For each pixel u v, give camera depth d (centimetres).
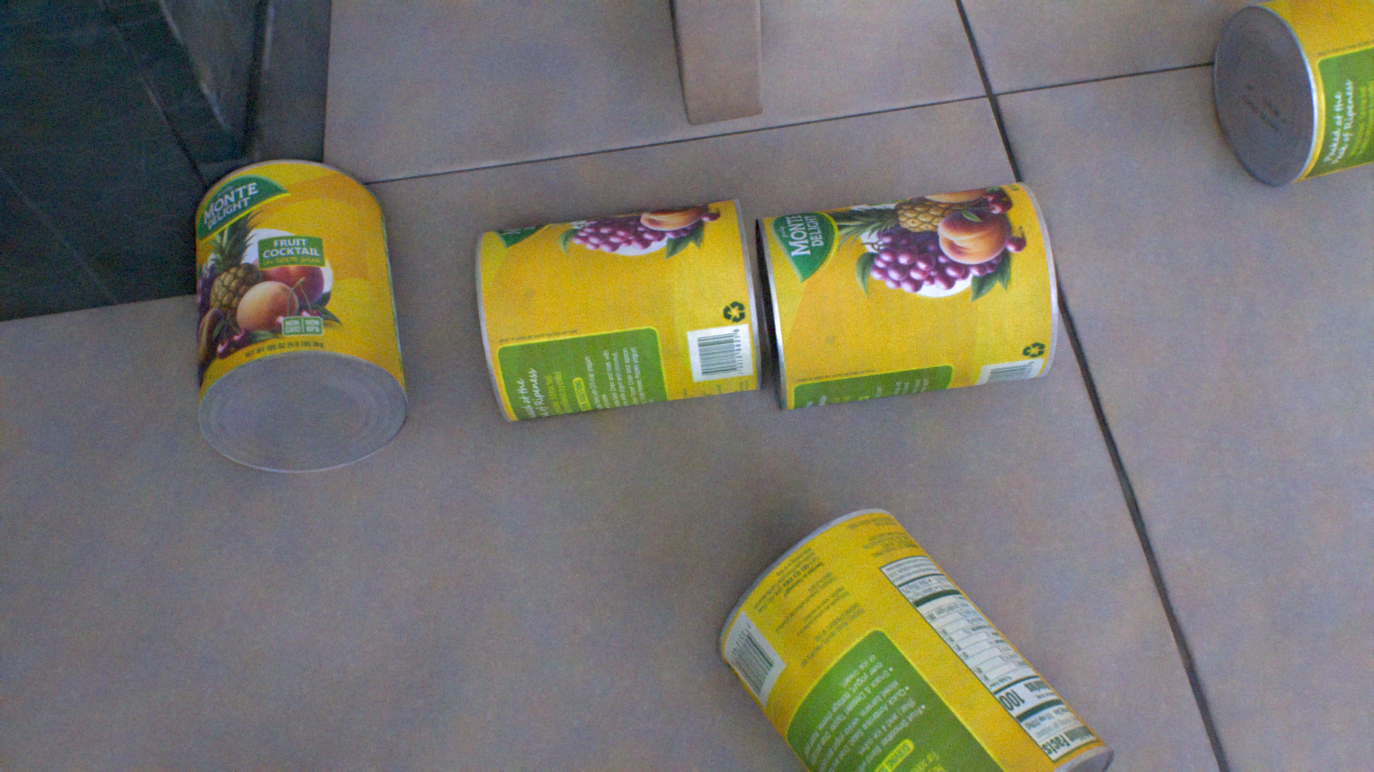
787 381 49.5
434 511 52.9
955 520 50.7
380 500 53.4
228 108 53.2
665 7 68.7
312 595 51.3
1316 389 52.6
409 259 60.5
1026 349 49.4
